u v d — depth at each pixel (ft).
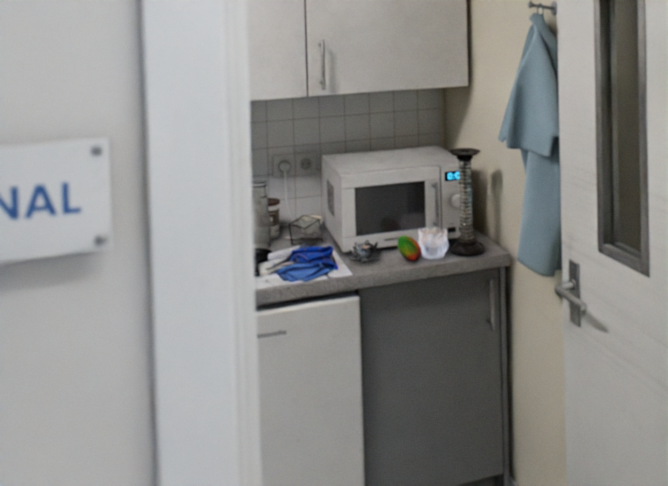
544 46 7.163
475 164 9.285
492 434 8.393
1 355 1.893
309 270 7.714
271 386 7.444
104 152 1.914
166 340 1.982
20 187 1.853
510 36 8.274
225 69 2.056
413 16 8.938
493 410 8.391
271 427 7.451
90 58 1.948
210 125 2.008
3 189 1.841
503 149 8.532
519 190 8.192
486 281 8.325
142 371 2.004
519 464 8.412
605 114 5.894
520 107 7.183
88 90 1.948
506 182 8.487
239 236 2.107
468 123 9.448
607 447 5.965
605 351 5.946
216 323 2.023
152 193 1.963
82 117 1.944
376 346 7.930
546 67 7.097
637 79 6.146
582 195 6.171
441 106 10.173
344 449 7.701
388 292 7.962
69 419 1.948
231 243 2.070
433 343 8.141
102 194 1.915
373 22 8.778
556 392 7.573
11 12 1.886
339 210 8.422
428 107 10.084
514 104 7.156
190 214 1.995
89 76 1.948
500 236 8.681
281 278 7.651
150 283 2.006
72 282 1.944
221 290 2.025
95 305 1.963
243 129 2.104
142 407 2.006
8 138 1.889
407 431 8.062
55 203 1.879
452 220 8.673
